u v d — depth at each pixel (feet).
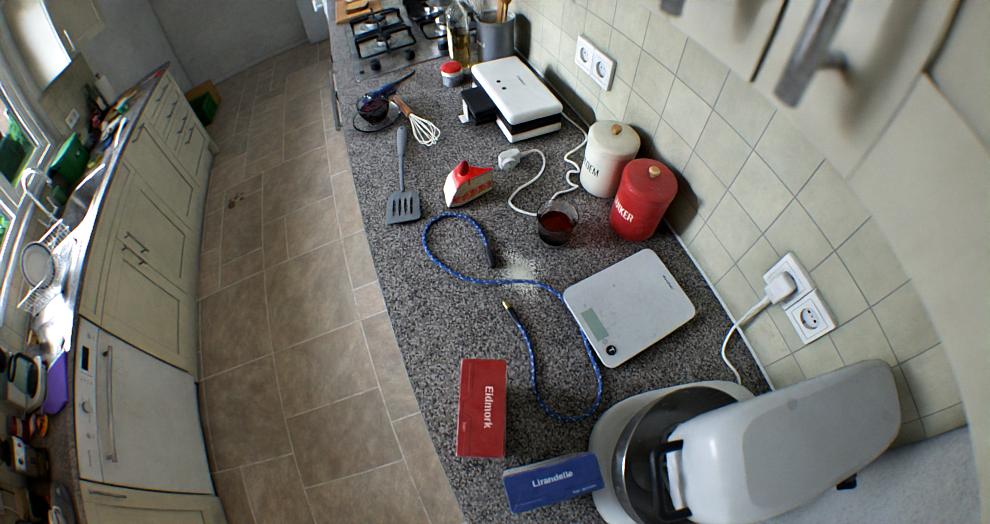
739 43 0.484
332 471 4.140
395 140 2.970
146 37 5.836
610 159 2.283
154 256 4.189
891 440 0.687
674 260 2.367
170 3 6.237
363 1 4.546
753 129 1.509
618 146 2.249
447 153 2.872
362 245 5.967
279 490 3.909
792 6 0.351
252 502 3.747
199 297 5.422
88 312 2.394
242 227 6.217
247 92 8.858
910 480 0.650
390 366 4.947
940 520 0.316
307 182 6.745
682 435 0.972
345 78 3.550
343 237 6.057
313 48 9.902
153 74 4.720
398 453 4.331
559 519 1.592
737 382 1.924
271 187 6.724
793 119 0.452
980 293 0.182
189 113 6.065
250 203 6.526
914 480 0.625
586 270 2.335
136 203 3.899
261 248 5.959
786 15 0.370
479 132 2.996
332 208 6.385
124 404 2.565
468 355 2.063
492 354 2.066
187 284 4.973
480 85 3.047
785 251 1.569
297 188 6.674
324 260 5.823
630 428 1.323
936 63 0.181
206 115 7.909
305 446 4.289
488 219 2.539
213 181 6.940
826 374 0.884
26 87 1.663
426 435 4.470
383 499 3.994
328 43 9.983
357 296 5.493
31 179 2.248
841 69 0.321
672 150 2.179
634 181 2.100
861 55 0.285
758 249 1.758
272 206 6.459
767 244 1.681
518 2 3.200
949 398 0.640
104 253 2.951
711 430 0.844
